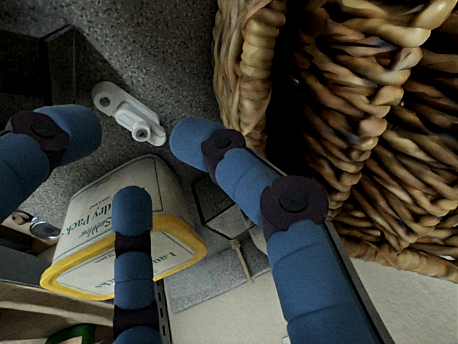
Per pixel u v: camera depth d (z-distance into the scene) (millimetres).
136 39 199
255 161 69
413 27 106
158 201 224
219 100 242
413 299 326
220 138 80
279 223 52
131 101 231
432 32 151
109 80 215
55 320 352
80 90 212
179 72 232
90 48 191
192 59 227
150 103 245
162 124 266
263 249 347
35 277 276
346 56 151
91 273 222
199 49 223
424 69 169
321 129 190
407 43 110
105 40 191
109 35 190
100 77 211
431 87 163
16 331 336
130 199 102
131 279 88
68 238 230
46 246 840
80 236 223
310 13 174
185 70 233
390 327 318
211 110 274
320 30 171
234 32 143
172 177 297
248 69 137
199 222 417
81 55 192
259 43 124
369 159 227
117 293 85
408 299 328
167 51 215
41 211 293
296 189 57
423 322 307
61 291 228
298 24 198
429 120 163
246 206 64
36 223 595
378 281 360
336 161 176
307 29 186
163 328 444
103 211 235
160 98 245
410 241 195
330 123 175
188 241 229
